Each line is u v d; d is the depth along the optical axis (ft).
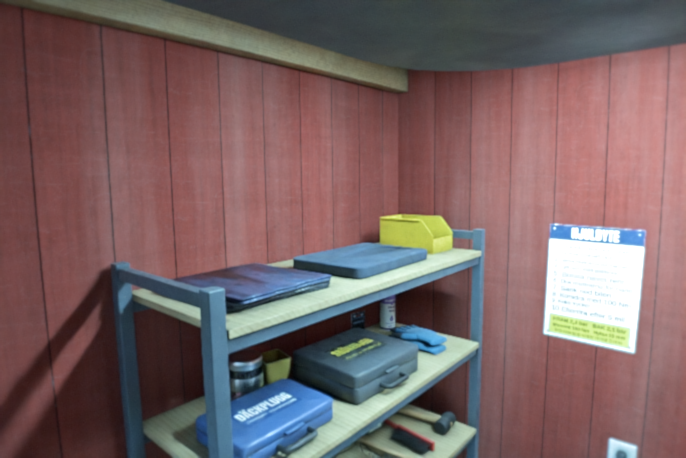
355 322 5.696
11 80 2.985
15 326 3.097
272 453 3.292
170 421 3.801
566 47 0.961
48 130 3.182
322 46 0.946
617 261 4.822
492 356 5.914
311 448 3.401
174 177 3.961
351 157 5.805
